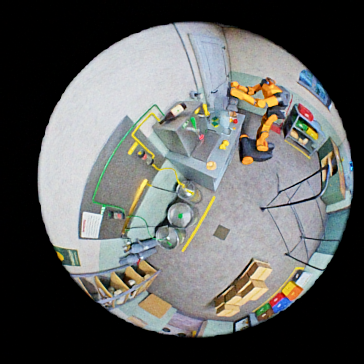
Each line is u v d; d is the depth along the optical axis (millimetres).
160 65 384
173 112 627
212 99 1227
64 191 201
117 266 779
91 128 299
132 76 307
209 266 1261
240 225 1407
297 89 549
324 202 819
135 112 532
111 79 202
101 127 364
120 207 724
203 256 1353
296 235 989
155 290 1138
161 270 1355
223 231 1436
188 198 1175
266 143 1396
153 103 614
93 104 220
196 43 283
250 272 898
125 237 887
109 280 534
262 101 539
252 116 2075
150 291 1122
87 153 342
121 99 375
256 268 854
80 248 264
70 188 255
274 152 1643
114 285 491
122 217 710
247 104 1980
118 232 769
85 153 327
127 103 433
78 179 317
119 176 646
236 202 1547
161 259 1449
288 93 392
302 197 1187
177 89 709
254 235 1287
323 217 731
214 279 1132
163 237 1173
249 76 1146
